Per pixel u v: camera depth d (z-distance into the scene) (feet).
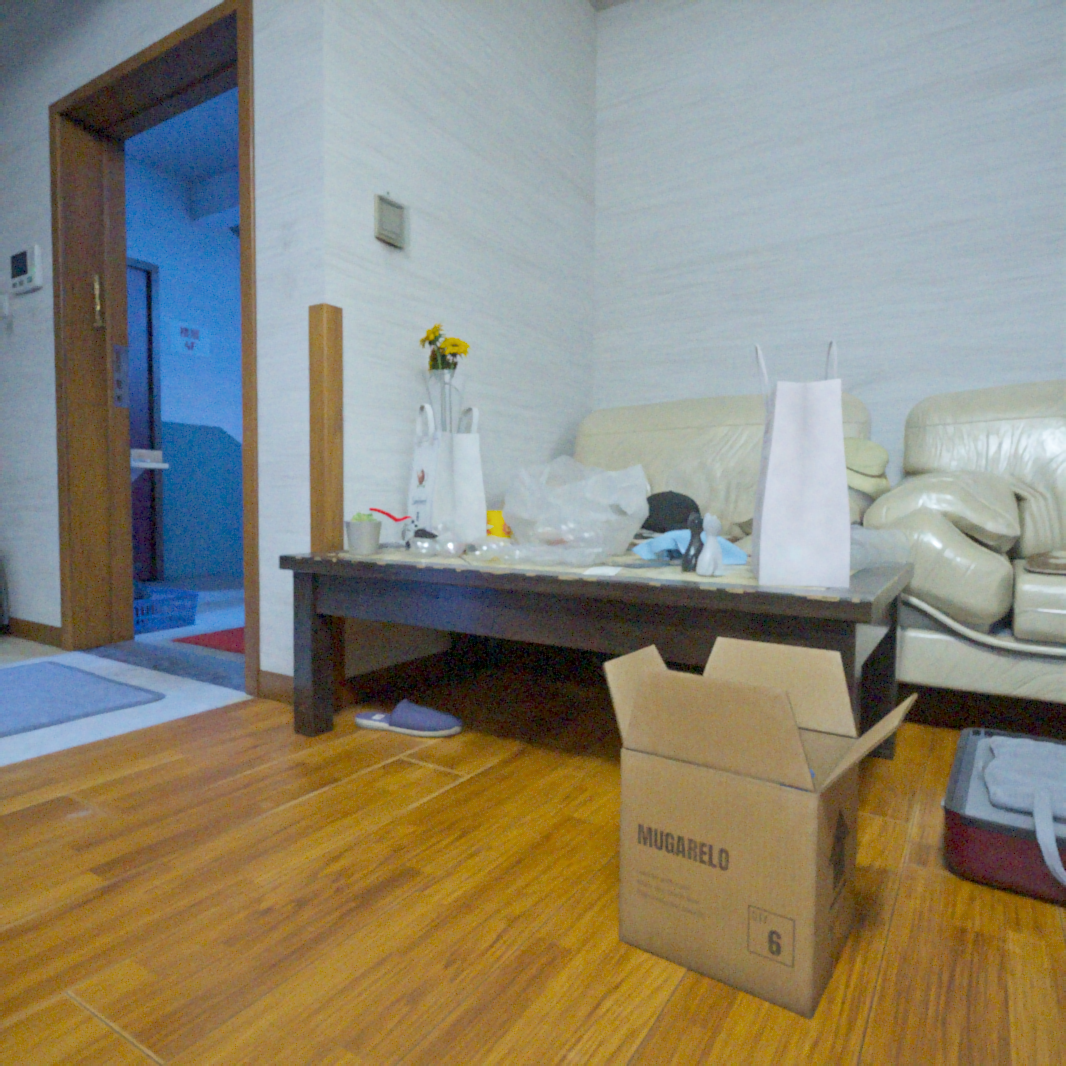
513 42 8.195
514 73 8.232
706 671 3.543
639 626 4.048
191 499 15.989
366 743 5.414
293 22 6.087
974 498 5.621
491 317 8.005
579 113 9.530
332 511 6.096
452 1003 2.643
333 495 6.100
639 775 2.935
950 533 5.359
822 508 3.793
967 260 7.641
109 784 4.615
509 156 8.200
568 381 9.510
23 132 8.722
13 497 9.221
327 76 5.953
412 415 6.961
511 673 7.594
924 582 5.361
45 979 2.758
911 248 7.918
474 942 3.006
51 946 2.959
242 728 5.741
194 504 16.054
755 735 2.633
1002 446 6.506
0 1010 2.591
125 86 7.659
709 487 7.901
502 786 4.628
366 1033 2.493
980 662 5.291
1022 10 7.308
